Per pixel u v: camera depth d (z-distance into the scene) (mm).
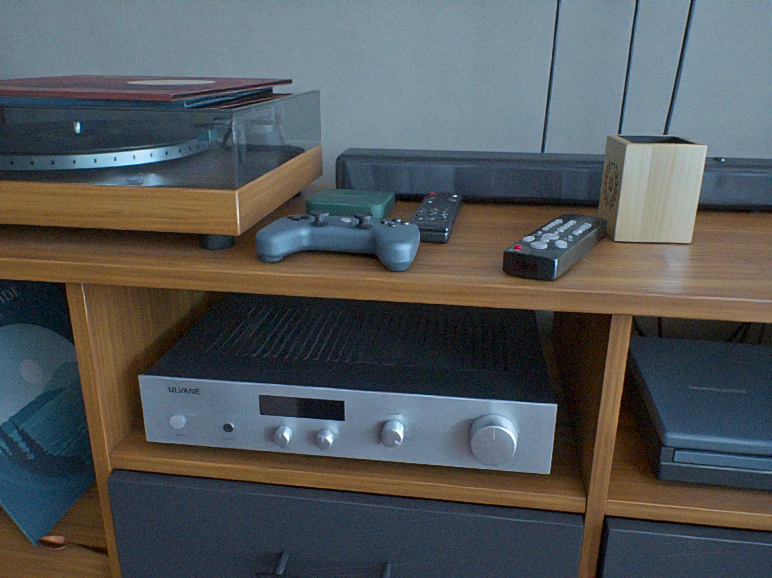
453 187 872
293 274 613
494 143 1026
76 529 880
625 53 959
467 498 692
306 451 717
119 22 1044
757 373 795
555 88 987
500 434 657
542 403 664
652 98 974
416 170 871
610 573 679
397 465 722
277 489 716
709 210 864
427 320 866
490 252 681
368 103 1032
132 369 780
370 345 793
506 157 872
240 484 724
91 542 857
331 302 925
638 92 973
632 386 820
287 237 638
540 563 687
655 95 972
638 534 660
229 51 1035
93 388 710
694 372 797
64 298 1083
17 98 641
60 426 962
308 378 714
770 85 946
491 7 963
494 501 689
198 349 779
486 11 966
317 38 1011
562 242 621
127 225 661
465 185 869
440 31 983
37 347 989
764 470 669
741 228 779
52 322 1037
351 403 690
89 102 635
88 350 695
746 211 854
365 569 721
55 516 889
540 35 967
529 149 1021
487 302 595
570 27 958
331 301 928
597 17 948
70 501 921
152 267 631
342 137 1055
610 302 580
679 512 663
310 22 1005
